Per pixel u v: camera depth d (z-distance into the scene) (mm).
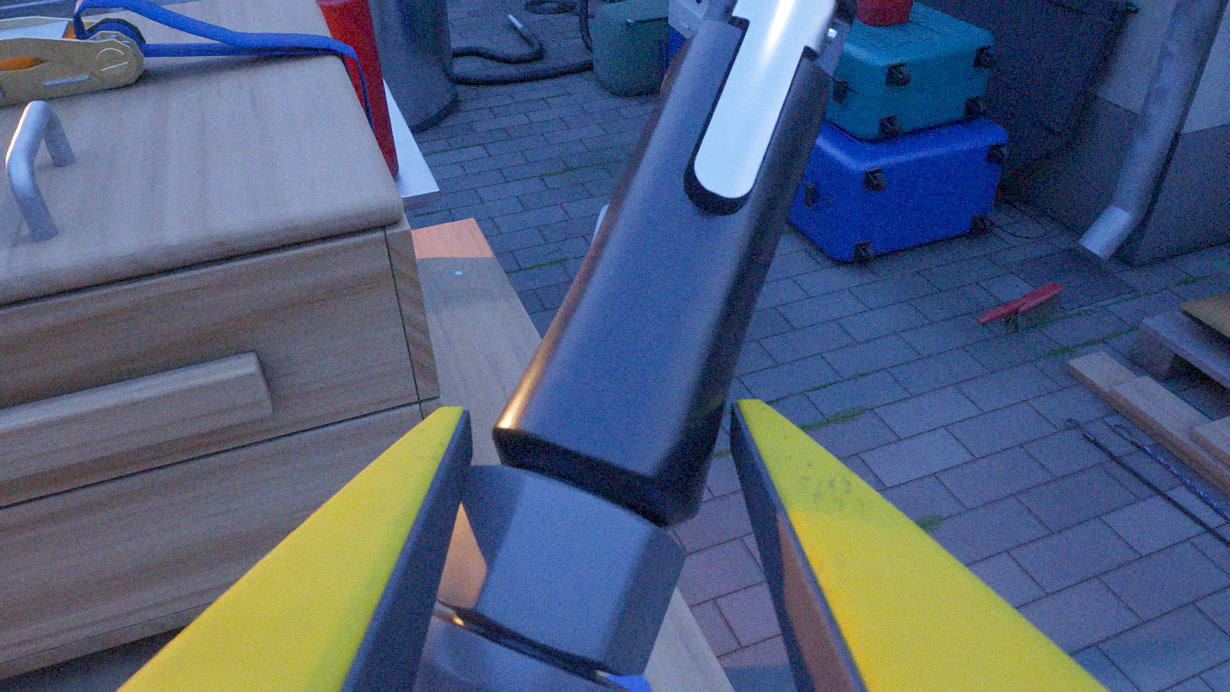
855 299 2121
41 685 488
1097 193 2247
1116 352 1927
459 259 841
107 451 396
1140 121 1976
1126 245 2201
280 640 89
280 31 600
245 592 98
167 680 83
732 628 1398
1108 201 2221
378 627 93
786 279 2201
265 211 390
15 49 489
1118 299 2089
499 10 4111
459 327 752
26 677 492
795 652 106
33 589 442
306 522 115
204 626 91
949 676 81
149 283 378
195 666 85
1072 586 1439
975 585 96
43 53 495
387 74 2859
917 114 2131
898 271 2215
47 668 496
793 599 107
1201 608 1395
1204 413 1761
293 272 398
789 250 2311
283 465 455
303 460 457
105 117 486
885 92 2055
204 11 647
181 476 436
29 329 370
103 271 368
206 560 471
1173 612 1391
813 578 100
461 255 847
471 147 2889
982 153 2177
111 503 430
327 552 106
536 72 3344
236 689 81
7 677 466
